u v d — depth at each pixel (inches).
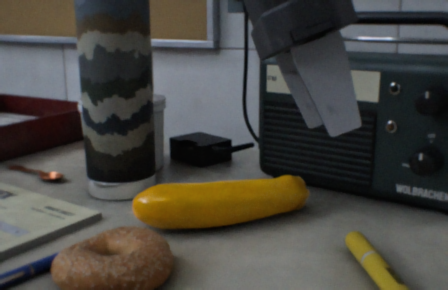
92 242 16.12
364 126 21.27
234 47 32.23
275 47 12.45
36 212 20.12
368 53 23.06
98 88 20.93
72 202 21.99
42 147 30.06
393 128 20.59
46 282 15.45
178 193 18.37
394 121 20.63
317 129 22.58
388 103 20.62
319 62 12.78
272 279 15.64
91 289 14.08
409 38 22.72
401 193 21.11
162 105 25.60
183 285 15.29
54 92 39.97
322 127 22.36
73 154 29.49
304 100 15.83
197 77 33.91
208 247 17.78
